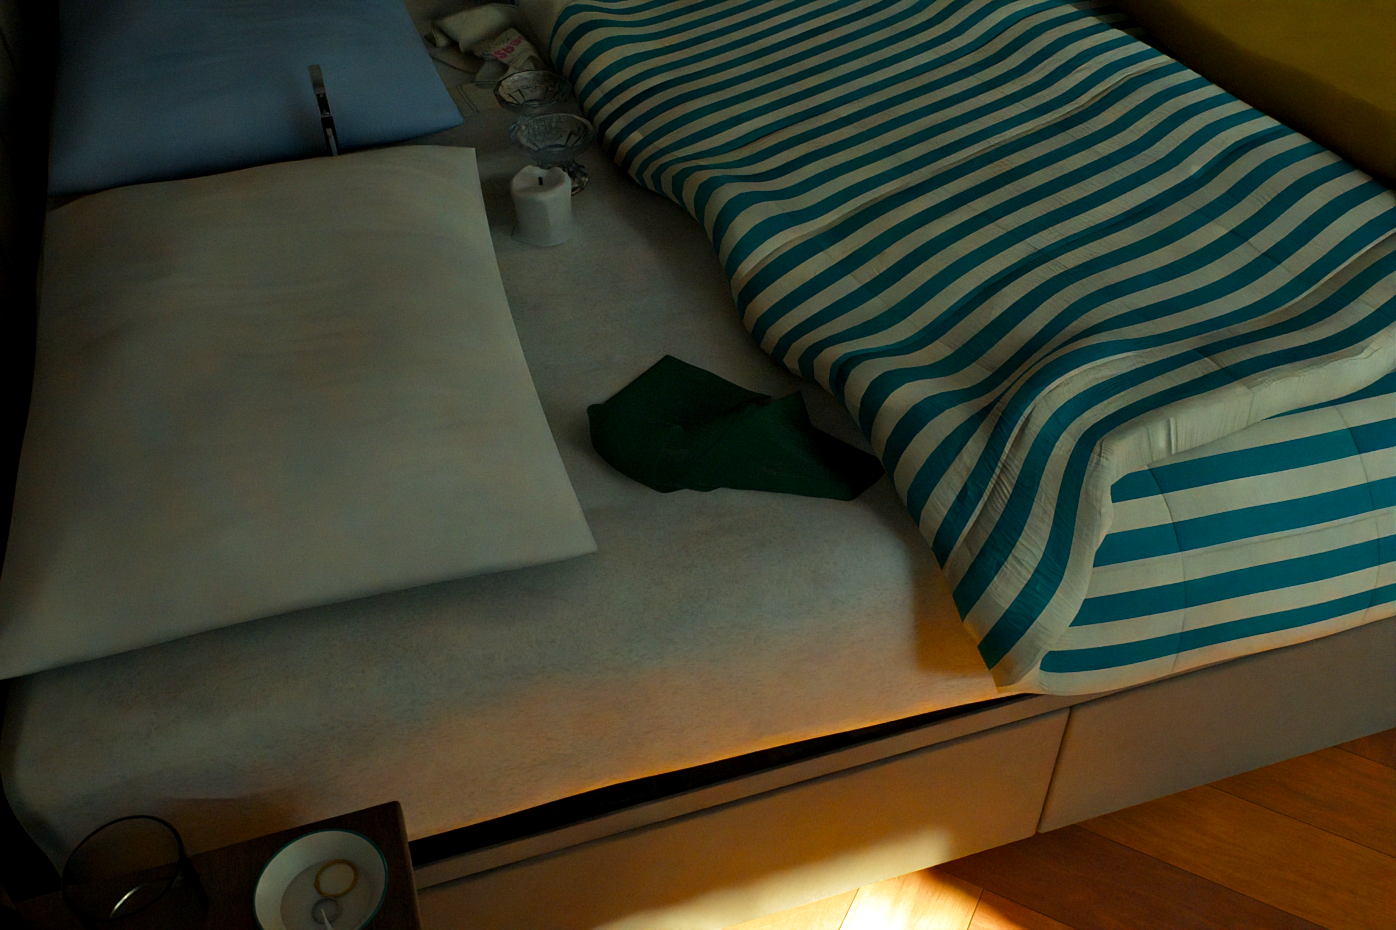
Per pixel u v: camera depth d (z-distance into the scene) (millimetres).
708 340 1457
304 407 1179
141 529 1111
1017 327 1368
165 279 1314
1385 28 1852
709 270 1551
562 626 1161
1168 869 1628
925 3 1899
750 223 1471
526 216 1566
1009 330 1364
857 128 1663
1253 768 1665
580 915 1413
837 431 1346
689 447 1306
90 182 1610
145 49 1687
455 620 1165
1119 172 1578
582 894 1386
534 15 1876
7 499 1410
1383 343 1302
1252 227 1490
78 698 1115
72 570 1098
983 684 1320
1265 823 1671
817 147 1631
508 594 1187
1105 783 1573
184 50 1683
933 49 1809
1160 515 1232
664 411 1368
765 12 1900
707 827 1373
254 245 1360
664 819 1346
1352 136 1554
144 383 1200
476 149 1756
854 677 1264
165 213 1414
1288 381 1259
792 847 1452
